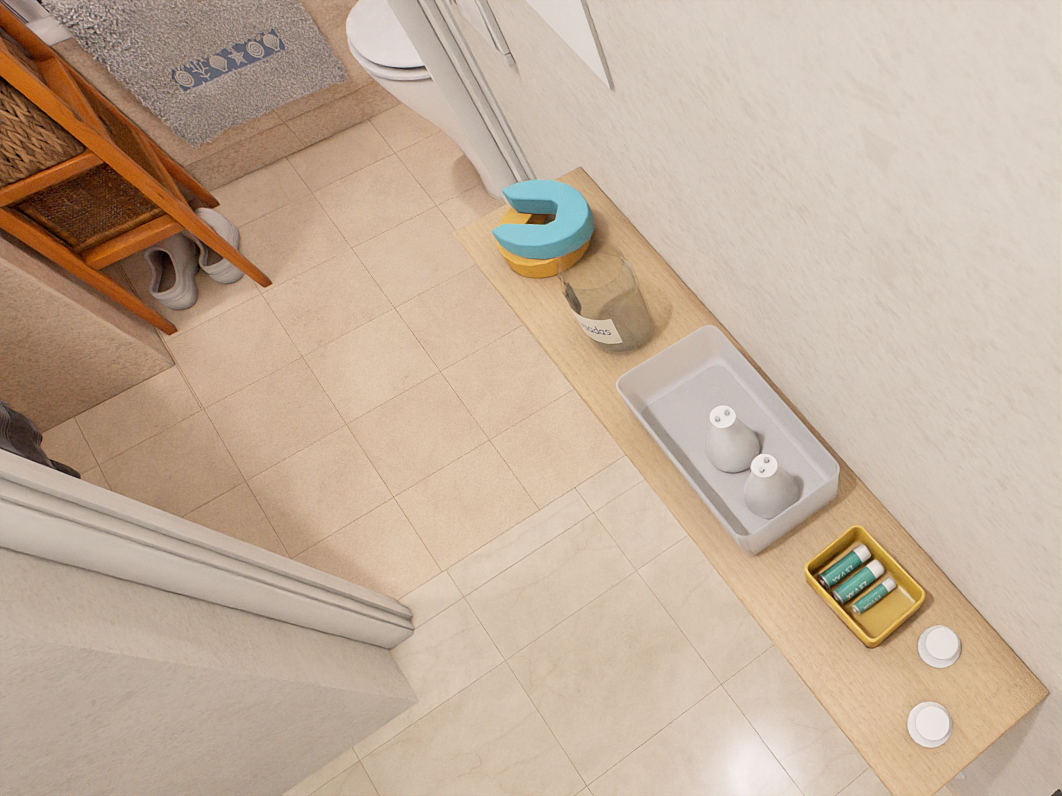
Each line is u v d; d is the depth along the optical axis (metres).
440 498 1.609
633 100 0.431
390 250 1.850
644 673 1.482
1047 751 0.599
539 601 1.531
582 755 1.422
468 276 1.828
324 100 1.895
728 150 0.364
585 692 1.466
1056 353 0.247
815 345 0.440
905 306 0.314
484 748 1.422
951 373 0.318
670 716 1.453
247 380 1.704
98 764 0.975
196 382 1.699
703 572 1.563
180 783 1.135
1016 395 0.285
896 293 0.313
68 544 0.845
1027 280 0.235
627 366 0.570
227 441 1.646
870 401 0.423
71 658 0.808
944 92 0.212
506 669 1.478
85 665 0.829
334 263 1.831
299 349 1.738
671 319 0.587
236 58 1.698
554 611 1.524
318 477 1.620
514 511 1.603
